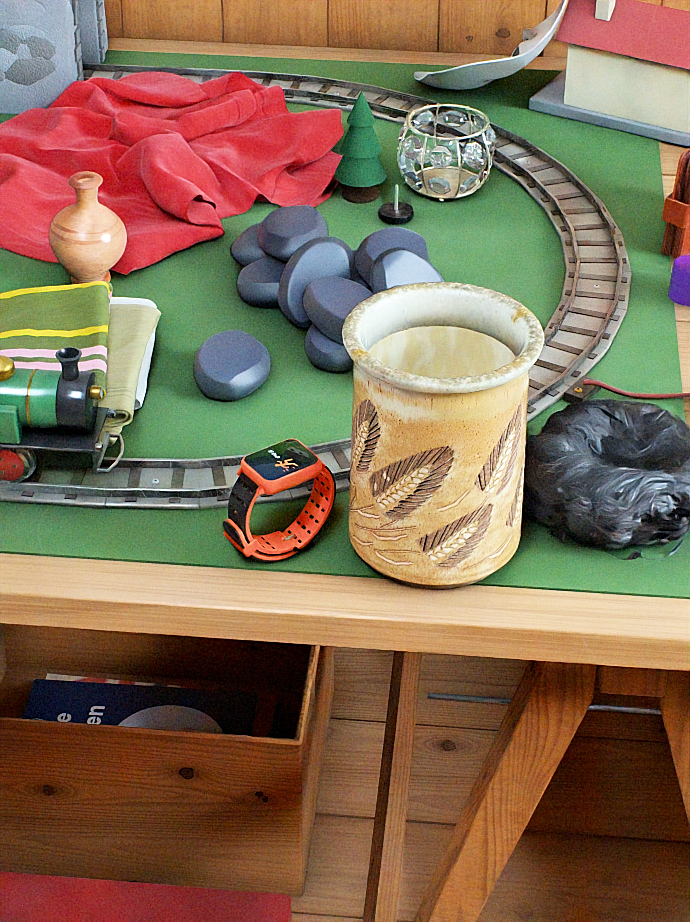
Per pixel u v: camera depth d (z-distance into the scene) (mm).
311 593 1186
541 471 1220
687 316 1476
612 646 1160
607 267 1529
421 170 1604
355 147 1599
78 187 1448
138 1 1921
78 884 1794
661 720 2136
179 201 1553
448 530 1152
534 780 1328
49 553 1215
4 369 1222
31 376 1227
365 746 2097
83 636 2153
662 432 1250
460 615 1169
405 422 1112
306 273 1439
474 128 1749
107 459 1285
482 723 2130
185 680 2174
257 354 1375
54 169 1653
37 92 1766
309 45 1931
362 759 2080
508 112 1788
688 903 1911
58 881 1797
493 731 2119
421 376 1089
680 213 1517
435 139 1670
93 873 1924
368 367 1100
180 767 1822
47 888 1790
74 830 1889
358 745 2099
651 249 1563
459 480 1131
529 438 1329
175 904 1774
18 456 1244
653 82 1716
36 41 1740
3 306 1423
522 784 1332
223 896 1783
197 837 1877
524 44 1778
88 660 2174
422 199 1636
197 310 1474
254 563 1207
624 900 1914
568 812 2015
